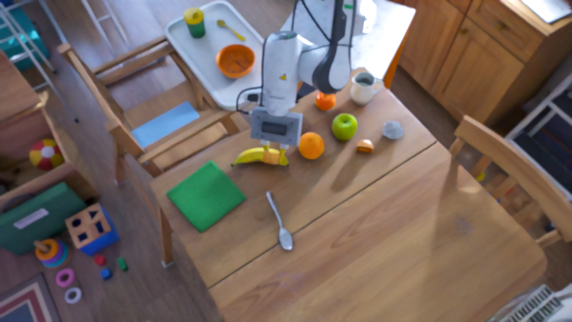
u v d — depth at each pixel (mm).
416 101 2298
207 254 1133
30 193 1706
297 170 1253
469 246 1142
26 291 1816
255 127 1125
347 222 1175
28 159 2077
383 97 1380
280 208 1195
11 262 1882
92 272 1860
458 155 2137
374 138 1305
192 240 1151
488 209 1193
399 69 2405
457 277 1103
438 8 1827
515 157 1147
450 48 1896
